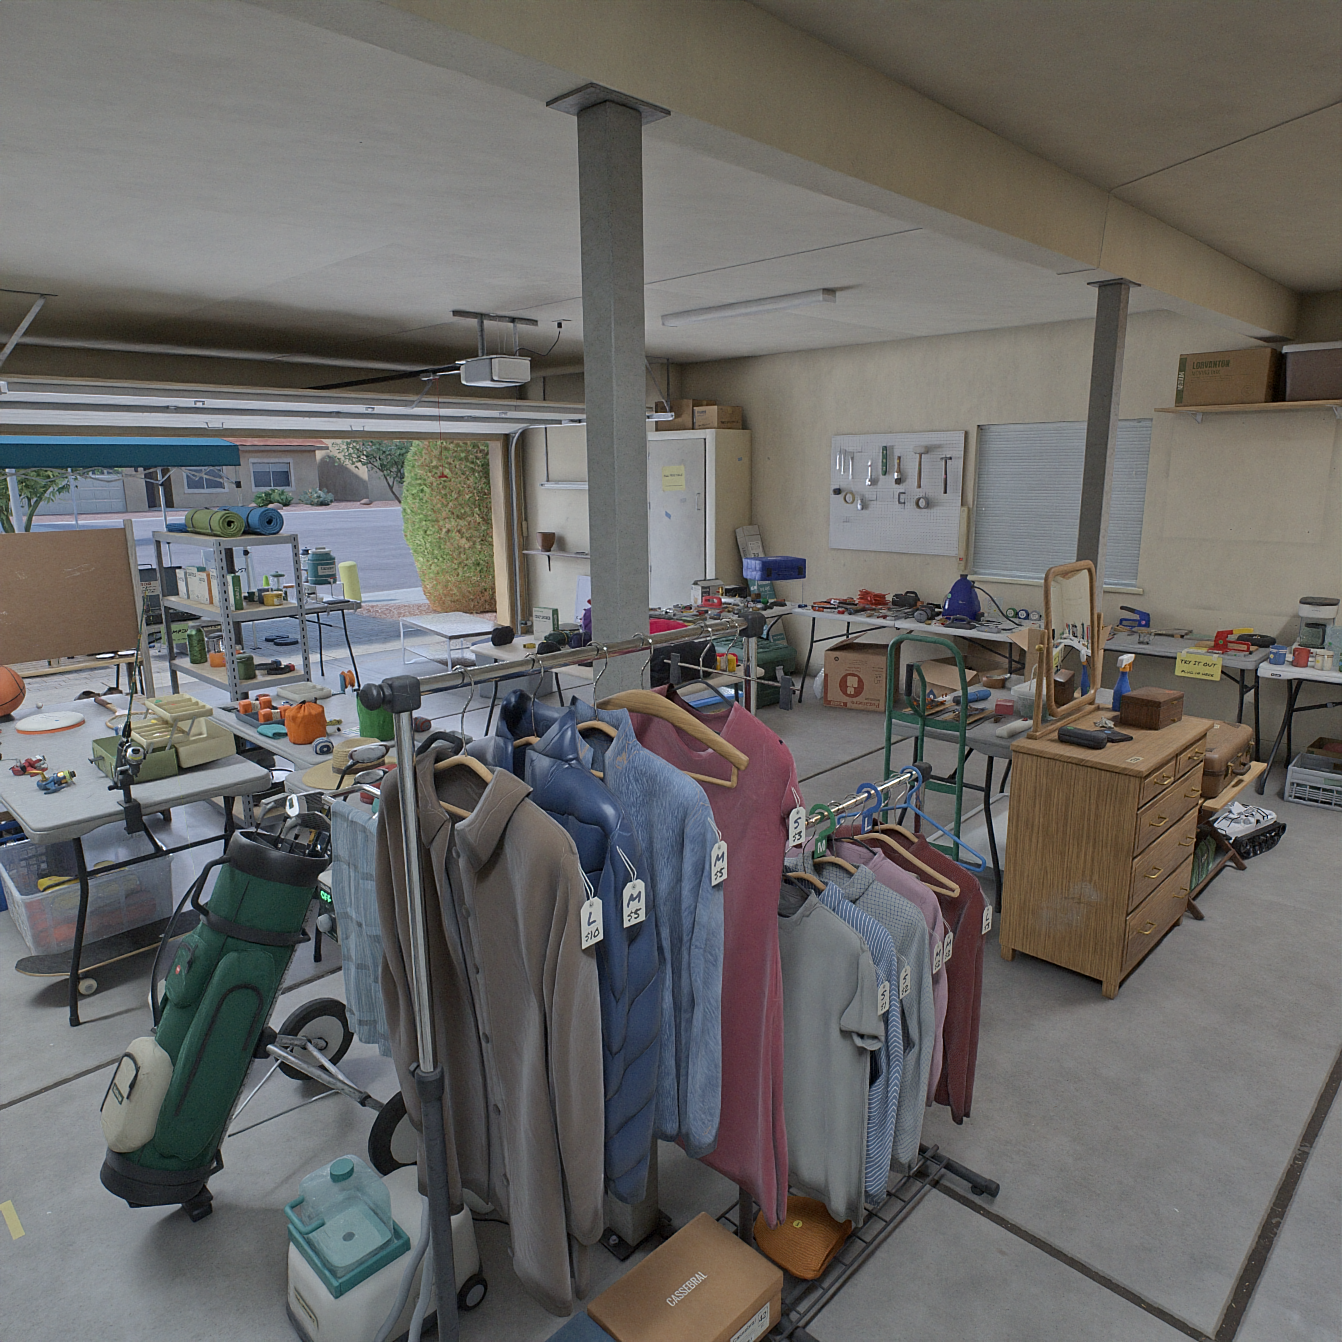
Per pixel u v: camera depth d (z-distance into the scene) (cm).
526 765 139.3
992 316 597.8
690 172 296.3
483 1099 150.2
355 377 865.4
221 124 250.8
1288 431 545.0
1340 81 230.1
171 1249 224.1
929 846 219.9
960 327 645.3
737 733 159.6
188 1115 216.7
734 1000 170.7
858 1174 193.0
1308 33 203.9
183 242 380.5
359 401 638.6
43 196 314.7
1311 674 487.9
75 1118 269.8
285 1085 283.3
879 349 721.6
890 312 577.5
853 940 182.5
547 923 123.8
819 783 545.2
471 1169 157.9
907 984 186.5
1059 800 325.0
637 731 183.3
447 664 806.7
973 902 211.7
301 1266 196.2
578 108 173.6
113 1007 325.4
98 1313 207.3
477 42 148.0
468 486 1133.8
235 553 1184.3
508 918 130.7
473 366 577.4
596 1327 180.8
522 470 1014.4
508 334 655.9
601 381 181.9
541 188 311.7
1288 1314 204.0
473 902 133.0
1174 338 578.7
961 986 216.2
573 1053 123.6
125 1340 200.8
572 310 557.4
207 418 737.9
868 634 770.2
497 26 148.7
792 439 792.3
